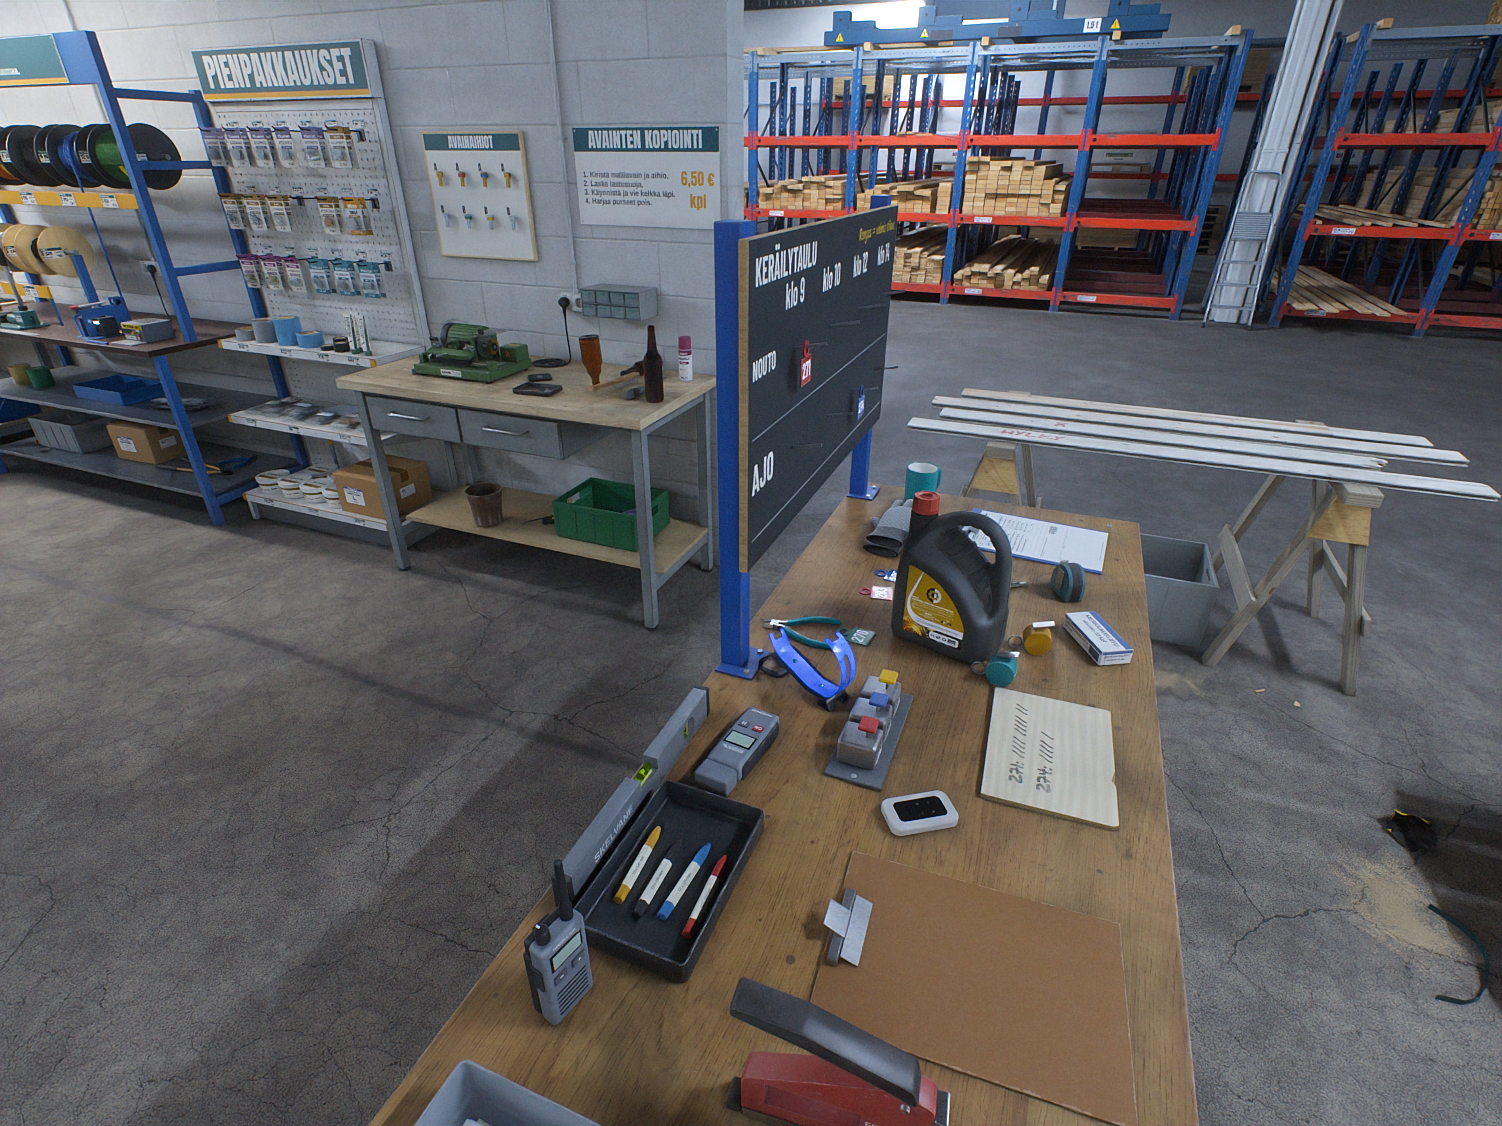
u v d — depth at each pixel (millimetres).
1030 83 15607
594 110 2846
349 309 3666
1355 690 2708
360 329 3347
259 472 4154
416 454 3924
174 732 2526
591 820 2199
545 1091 734
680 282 3016
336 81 3127
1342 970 1802
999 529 1272
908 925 889
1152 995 820
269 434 4372
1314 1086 1577
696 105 2701
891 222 1694
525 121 2967
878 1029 783
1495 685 2780
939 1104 645
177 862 2063
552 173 3019
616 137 2854
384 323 3621
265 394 4235
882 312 1773
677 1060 759
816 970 844
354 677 2795
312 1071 1595
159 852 2092
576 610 3212
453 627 3093
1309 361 7198
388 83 3118
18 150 3637
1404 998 1743
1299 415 5686
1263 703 2683
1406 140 7562
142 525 3928
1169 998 817
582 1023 791
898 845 997
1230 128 14724
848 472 4625
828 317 1385
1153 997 818
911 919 896
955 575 1306
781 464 1290
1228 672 2844
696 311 3044
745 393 1092
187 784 2318
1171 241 10430
